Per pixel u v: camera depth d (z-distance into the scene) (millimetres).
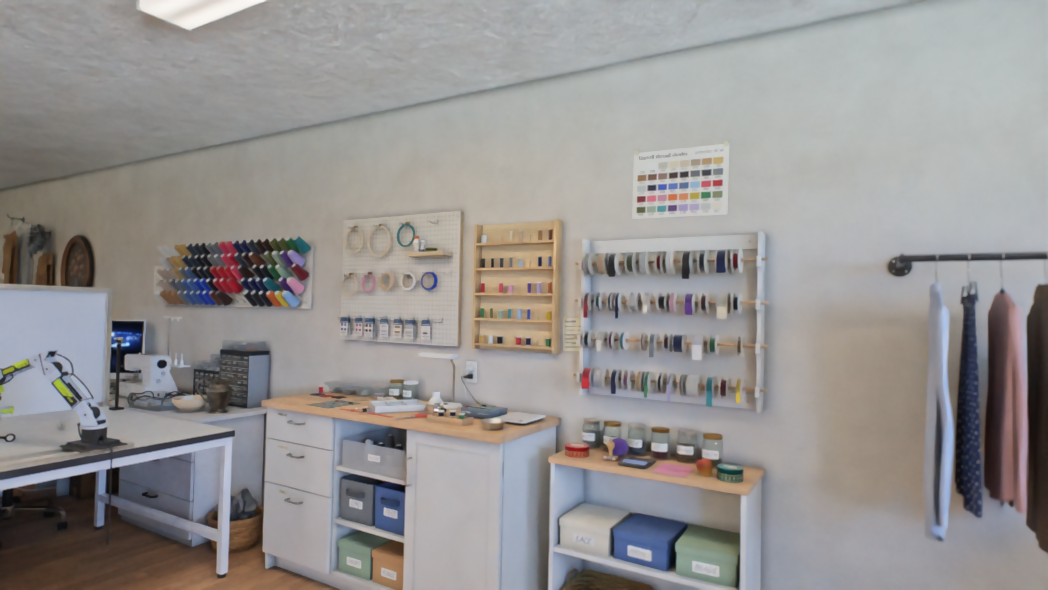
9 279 5979
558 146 2937
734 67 2518
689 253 2469
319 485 2995
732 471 2187
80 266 5375
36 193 5934
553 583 2506
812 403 2325
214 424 3589
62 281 5505
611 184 2787
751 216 2464
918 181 2172
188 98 3391
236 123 3843
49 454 2554
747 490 2108
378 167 3555
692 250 2485
